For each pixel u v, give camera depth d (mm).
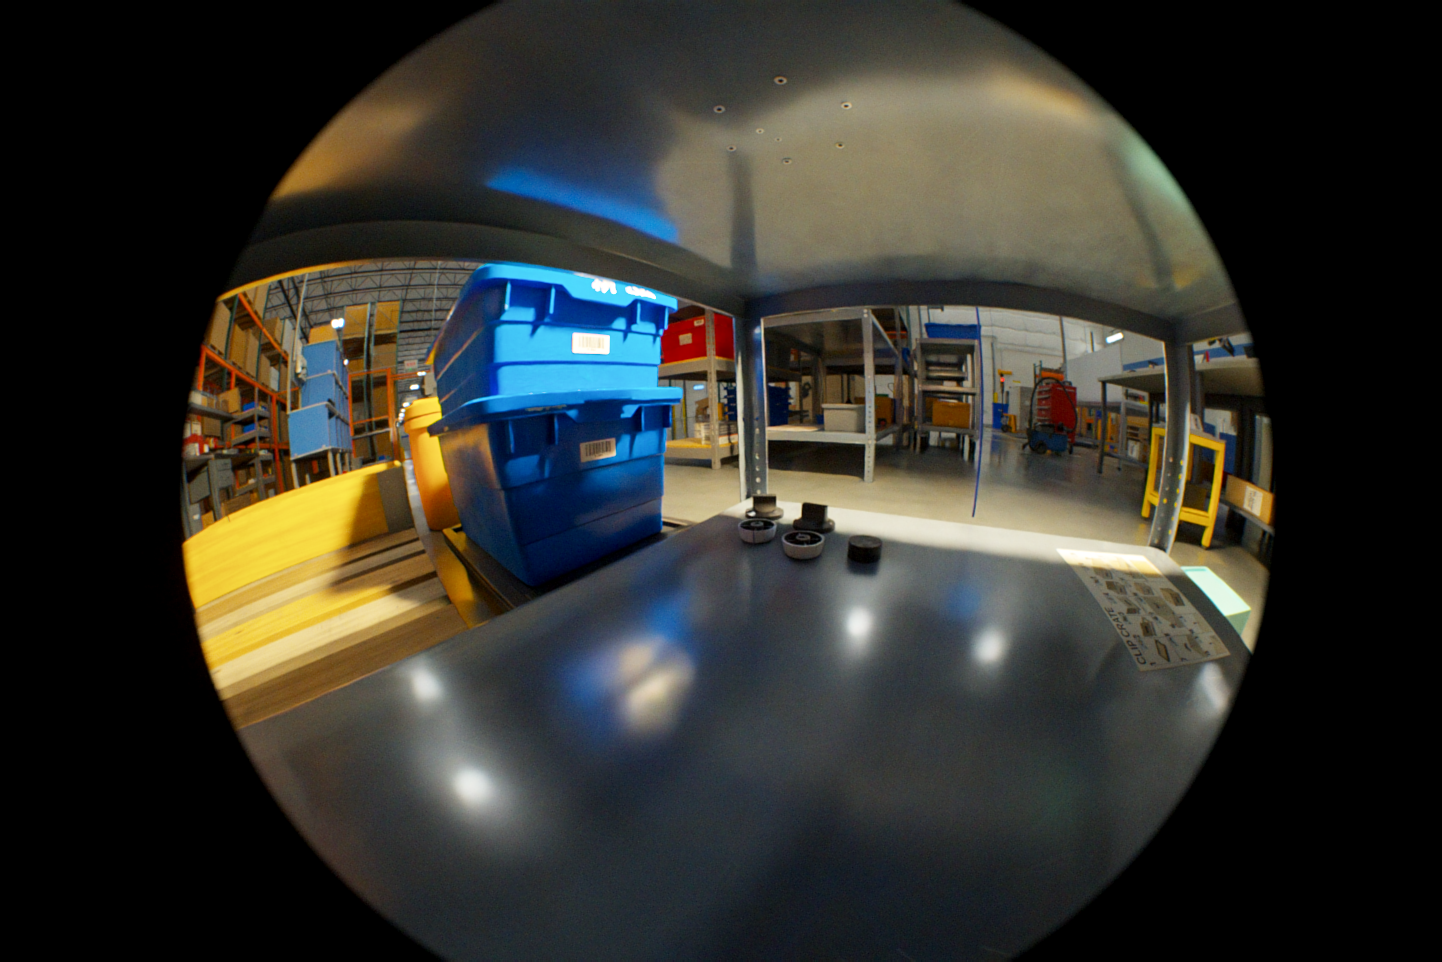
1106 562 277
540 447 470
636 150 168
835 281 502
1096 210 92
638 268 400
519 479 448
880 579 359
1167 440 217
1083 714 109
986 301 386
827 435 1746
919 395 2742
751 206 276
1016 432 5905
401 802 71
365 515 633
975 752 128
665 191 237
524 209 211
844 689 209
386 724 122
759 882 82
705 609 327
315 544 466
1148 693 79
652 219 291
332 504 525
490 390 408
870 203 246
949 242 289
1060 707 127
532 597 449
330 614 286
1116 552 291
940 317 9743
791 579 378
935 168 159
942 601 297
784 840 105
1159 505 246
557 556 534
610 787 136
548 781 131
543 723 175
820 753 159
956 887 50
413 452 1058
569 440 513
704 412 15113
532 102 82
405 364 5131
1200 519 353
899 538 467
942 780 118
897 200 229
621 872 83
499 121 87
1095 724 95
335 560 471
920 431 2819
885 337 1933
